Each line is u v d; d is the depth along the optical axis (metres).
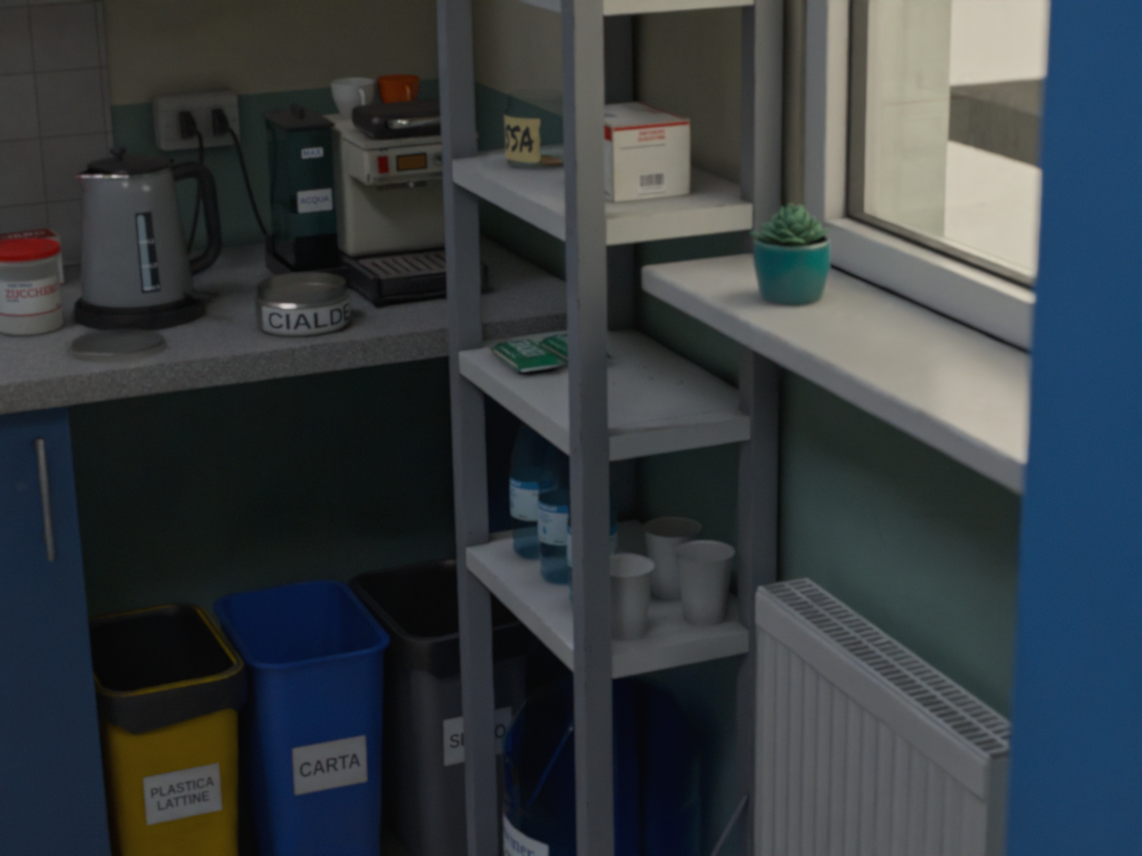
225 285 3.234
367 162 3.041
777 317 2.284
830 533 2.573
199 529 3.597
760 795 2.616
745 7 2.488
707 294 2.380
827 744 2.443
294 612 3.415
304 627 3.427
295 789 3.195
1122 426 1.145
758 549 2.675
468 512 2.984
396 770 3.402
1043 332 1.201
